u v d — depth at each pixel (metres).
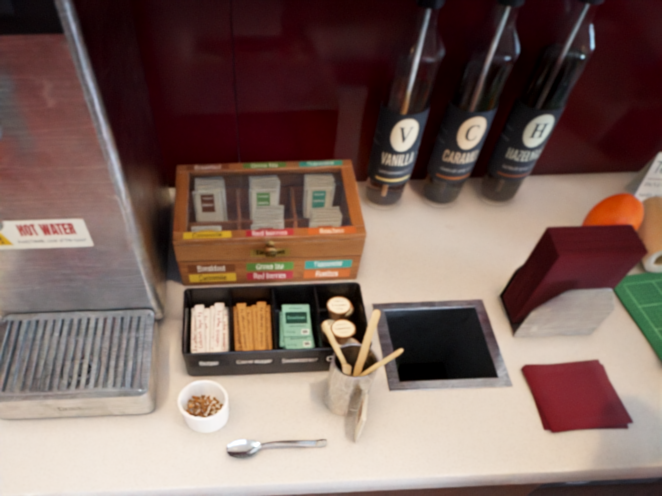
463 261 0.712
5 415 0.573
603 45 0.637
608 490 0.978
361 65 0.644
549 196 0.781
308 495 0.667
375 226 0.748
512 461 0.559
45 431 0.579
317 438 0.574
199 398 0.588
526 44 0.632
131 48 0.511
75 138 0.416
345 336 0.587
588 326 0.630
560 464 0.557
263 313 0.626
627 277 0.691
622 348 0.636
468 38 0.622
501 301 0.670
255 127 0.711
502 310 0.667
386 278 0.696
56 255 0.529
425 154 0.762
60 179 0.449
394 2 0.585
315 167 0.687
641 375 0.615
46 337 0.587
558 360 0.627
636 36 0.630
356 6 0.586
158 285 0.598
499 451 0.565
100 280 0.566
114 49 0.441
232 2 0.577
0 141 0.415
